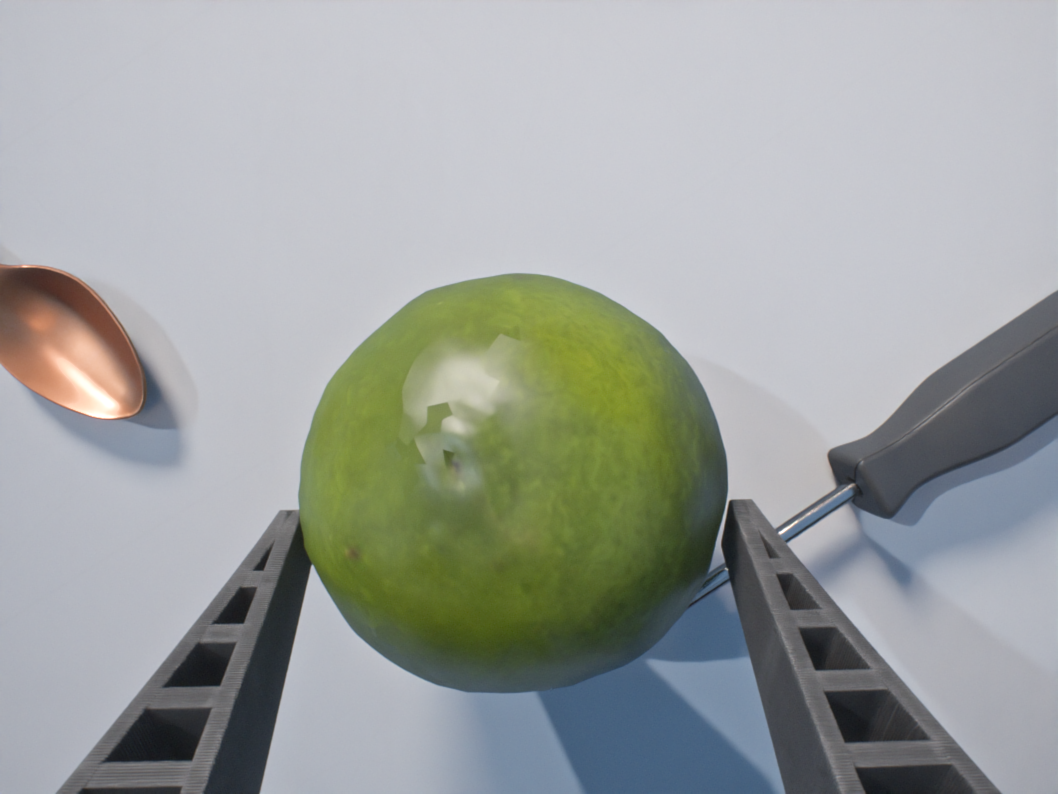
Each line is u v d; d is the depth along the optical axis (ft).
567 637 0.350
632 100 0.570
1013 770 0.647
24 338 0.527
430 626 0.350
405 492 0.345
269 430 0.558
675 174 0.578
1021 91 0.604
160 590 0.557
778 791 0.624
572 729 0.600
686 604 0.404
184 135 0.537
